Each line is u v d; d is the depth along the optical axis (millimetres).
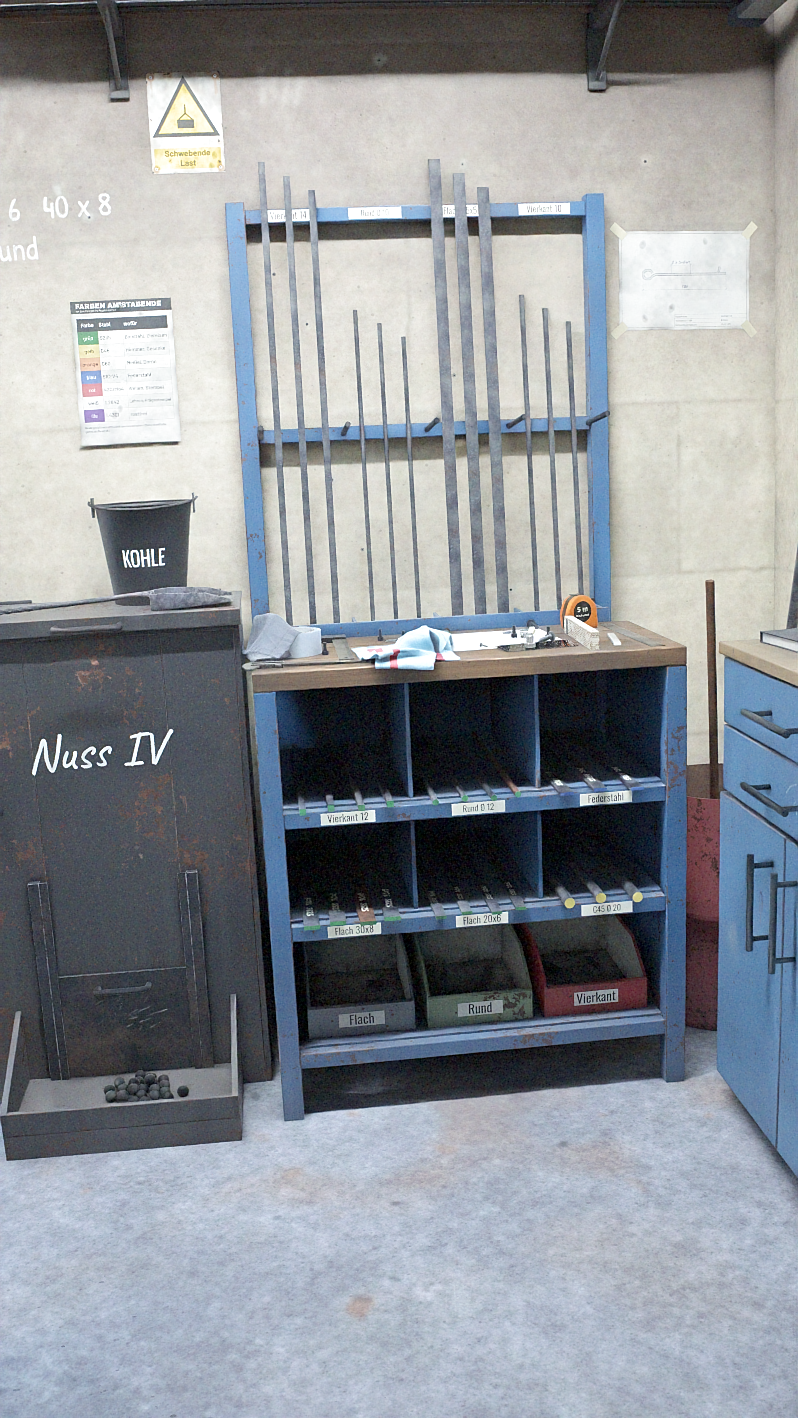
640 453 2726
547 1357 1694
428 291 2611
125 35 2439
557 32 2536
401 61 2515
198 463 2628
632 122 2588
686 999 2654
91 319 2543
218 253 2550
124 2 2331
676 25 2558
